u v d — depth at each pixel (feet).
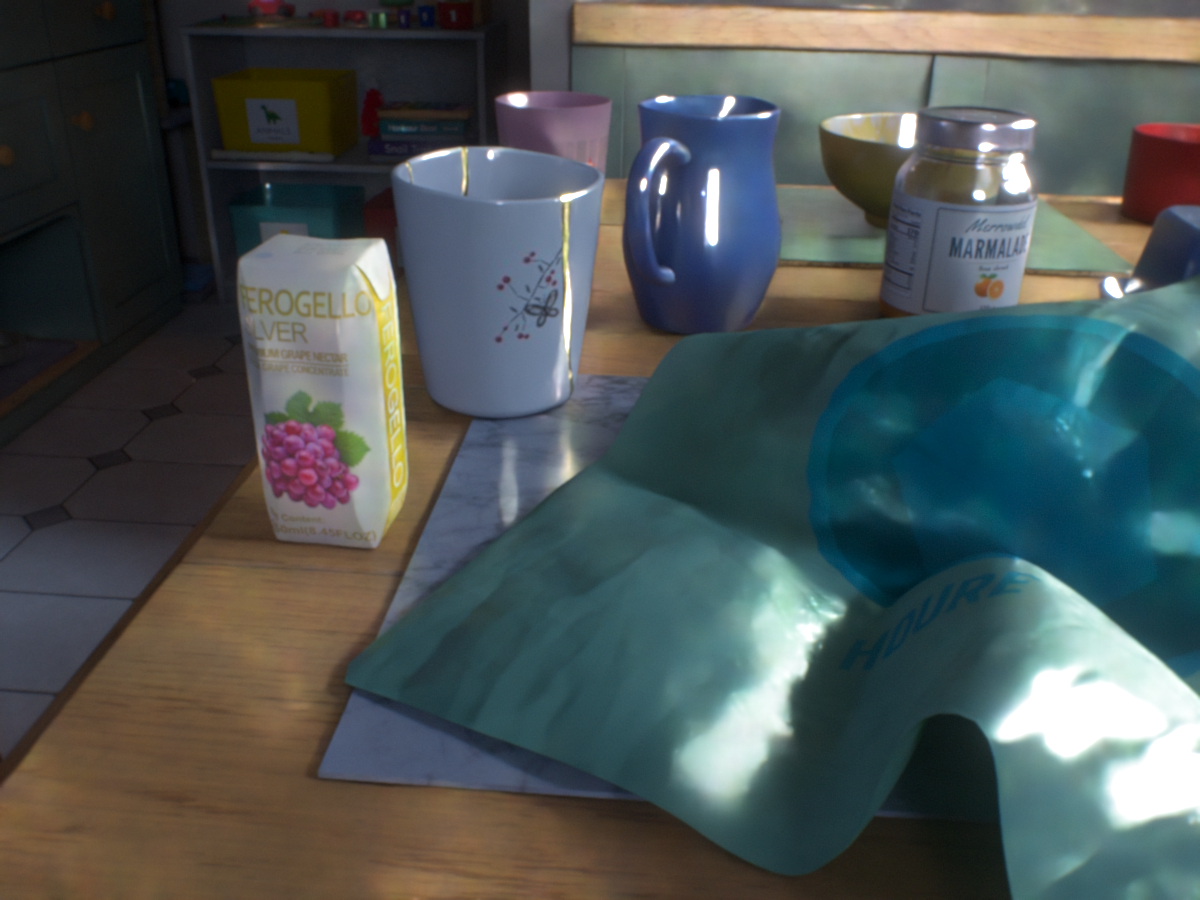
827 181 4.057
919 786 0.883
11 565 5.686
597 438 1.477
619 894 0.790
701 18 3.789
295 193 10.171
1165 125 2.781
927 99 3.898
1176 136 2.790
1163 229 1.876
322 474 1.170
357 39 9.642
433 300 1.447
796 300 2.071
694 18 3.791
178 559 1.385
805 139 3.995
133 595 5.455
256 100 8.926
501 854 0.823
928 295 1.855
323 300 1.082
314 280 1.080
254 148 9.124
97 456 6.865
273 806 0.863
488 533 1.242
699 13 3.782
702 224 1.757
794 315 1.990
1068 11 3.798
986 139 1.739
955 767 0.904
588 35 3.844
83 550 5.836
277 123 9.005
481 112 8.712
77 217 7.664
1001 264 1.817
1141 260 1.943
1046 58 3.767
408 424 1.532
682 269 1.787
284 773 0.897
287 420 1.145
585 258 1.467
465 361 1.470
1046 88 3.848
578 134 2.141
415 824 0.849
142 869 0.802
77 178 7.624
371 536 1.209
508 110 2.140
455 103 9.375
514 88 9.751
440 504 1.302
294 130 9.022
